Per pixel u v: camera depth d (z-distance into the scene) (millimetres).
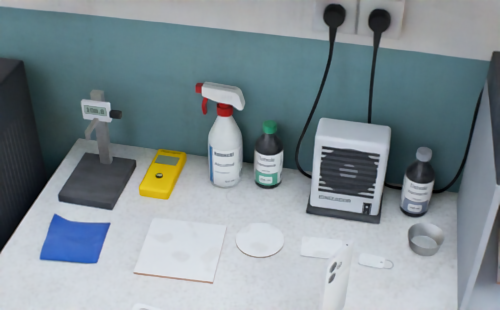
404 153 1477
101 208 1446
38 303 1248
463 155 1448
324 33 1351
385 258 1346
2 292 1266
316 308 1248
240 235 1387
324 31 1349
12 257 1336
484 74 1328
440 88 1367
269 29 1372
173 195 1485
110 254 1347
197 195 1486
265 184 1491
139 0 1394
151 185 1470
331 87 1420
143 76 1503
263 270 1320
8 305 1242
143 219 1426
